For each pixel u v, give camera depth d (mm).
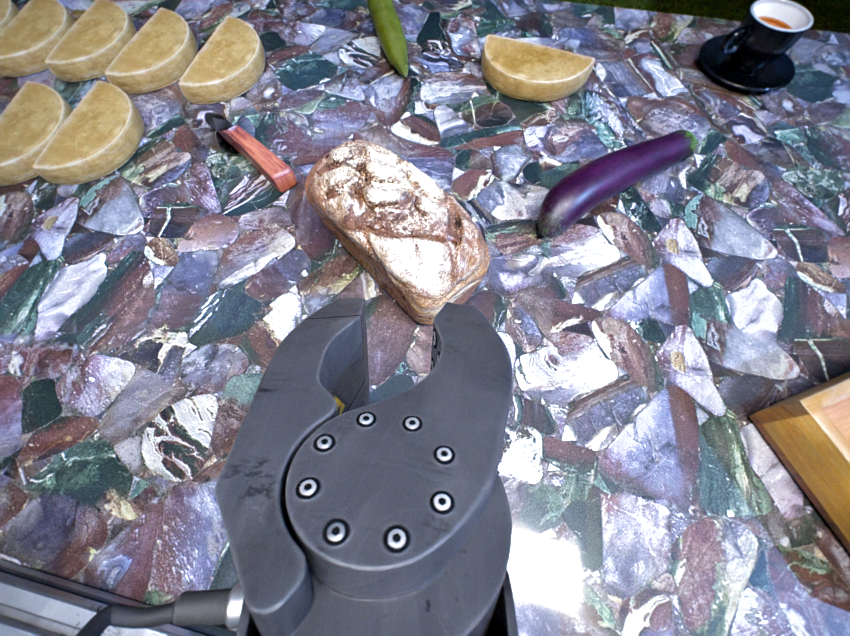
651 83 494
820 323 351
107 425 319
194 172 437
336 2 580
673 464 302
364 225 287
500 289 369
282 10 572
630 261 381
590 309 359
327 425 102
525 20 555
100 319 360
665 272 375
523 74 461
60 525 288
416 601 80
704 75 500
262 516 81
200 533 285
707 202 411
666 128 459
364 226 287
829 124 460
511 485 296
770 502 290
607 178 369
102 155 419
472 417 105
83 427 318
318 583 82
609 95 485
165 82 494
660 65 509
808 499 290
